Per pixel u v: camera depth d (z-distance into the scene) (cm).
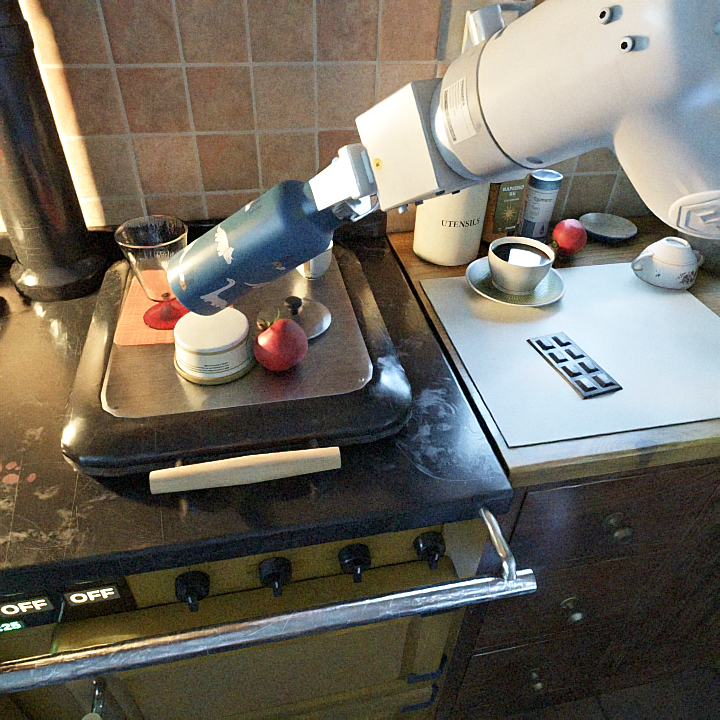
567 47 24.3
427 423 67.6
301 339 63.9
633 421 68.5
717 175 25.8
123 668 49.0
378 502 58.4
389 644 71.9
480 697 112.2
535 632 97.2
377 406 63.0
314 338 71.4
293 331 63.2
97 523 55.4
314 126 93.2
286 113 91.0
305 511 57.2
